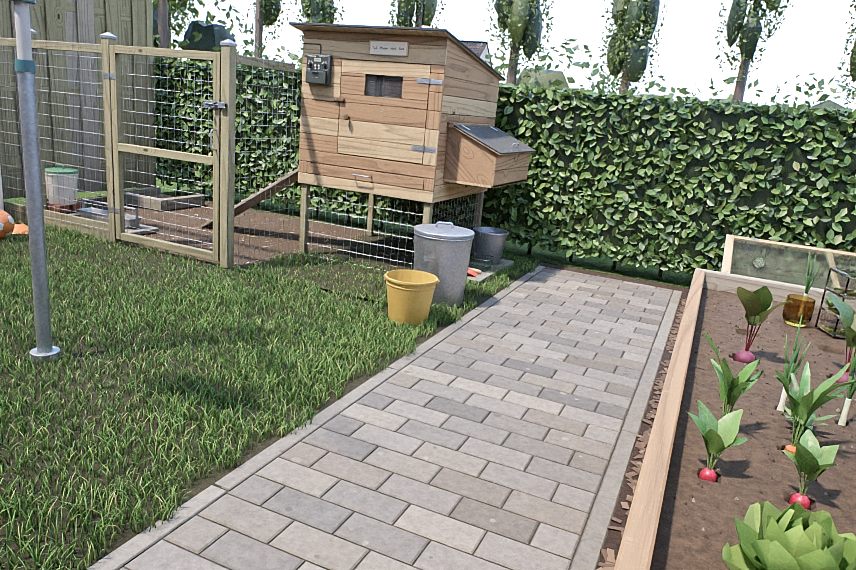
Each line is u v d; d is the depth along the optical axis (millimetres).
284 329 2919
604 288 4239
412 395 2401
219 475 1793
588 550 1623
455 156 3915
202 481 1758
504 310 3556
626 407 2474
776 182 4135
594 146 4550
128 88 5852
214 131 3686
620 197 4518
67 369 2289
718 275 2300
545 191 4757
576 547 1639
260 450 1937
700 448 1138
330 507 1697
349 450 1982
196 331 2830
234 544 1525
